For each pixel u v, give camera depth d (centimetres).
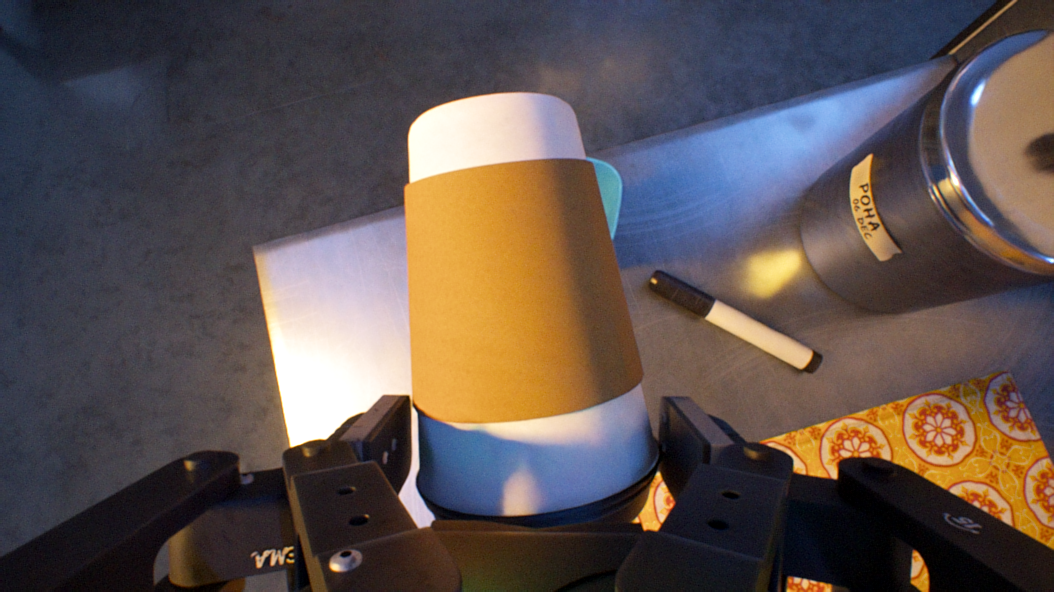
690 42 141.6
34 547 7.0
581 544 7.3
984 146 27.1
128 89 142.8
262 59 143.5
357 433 11.4
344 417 41.1
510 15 144.3
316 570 5.7
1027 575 6.5
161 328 130.5
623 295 13.8
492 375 11.9
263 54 143.8
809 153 44.2
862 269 36.9
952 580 7.1
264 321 130.2
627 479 12.5
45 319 131.5
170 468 9.4
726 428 12.9
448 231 12.3
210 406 126.7
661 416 14.3
